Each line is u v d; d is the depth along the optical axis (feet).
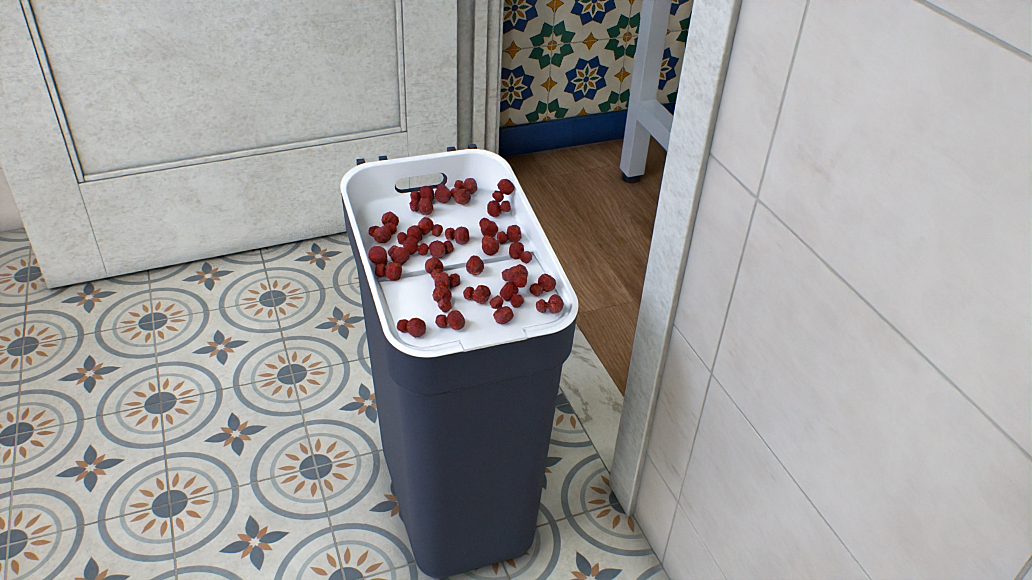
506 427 3.508
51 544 4.197
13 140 4.981
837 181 2.530
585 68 7.037
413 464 3.552
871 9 2.277
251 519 4.361
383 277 3.432
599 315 5.714
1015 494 2.141
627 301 5.840
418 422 3.350
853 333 2.592
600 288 5.935
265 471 4.597
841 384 2.691
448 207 3.841
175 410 4.899
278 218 5.979
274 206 5.910
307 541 4.277
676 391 3.753
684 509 3.905
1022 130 1.928
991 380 2.143
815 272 2.705
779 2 2.618
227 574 4.117
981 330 2.142
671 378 3.774
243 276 5.854
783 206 2.794
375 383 4.216
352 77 5.608
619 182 7.011
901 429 2.478
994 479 2.194
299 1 5.183
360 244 3.430
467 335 3.169
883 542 2.649
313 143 5.751
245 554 4.205
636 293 5.911
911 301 2.345
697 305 3.437
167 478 4.534
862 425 2.635
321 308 5.638
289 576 4.124
